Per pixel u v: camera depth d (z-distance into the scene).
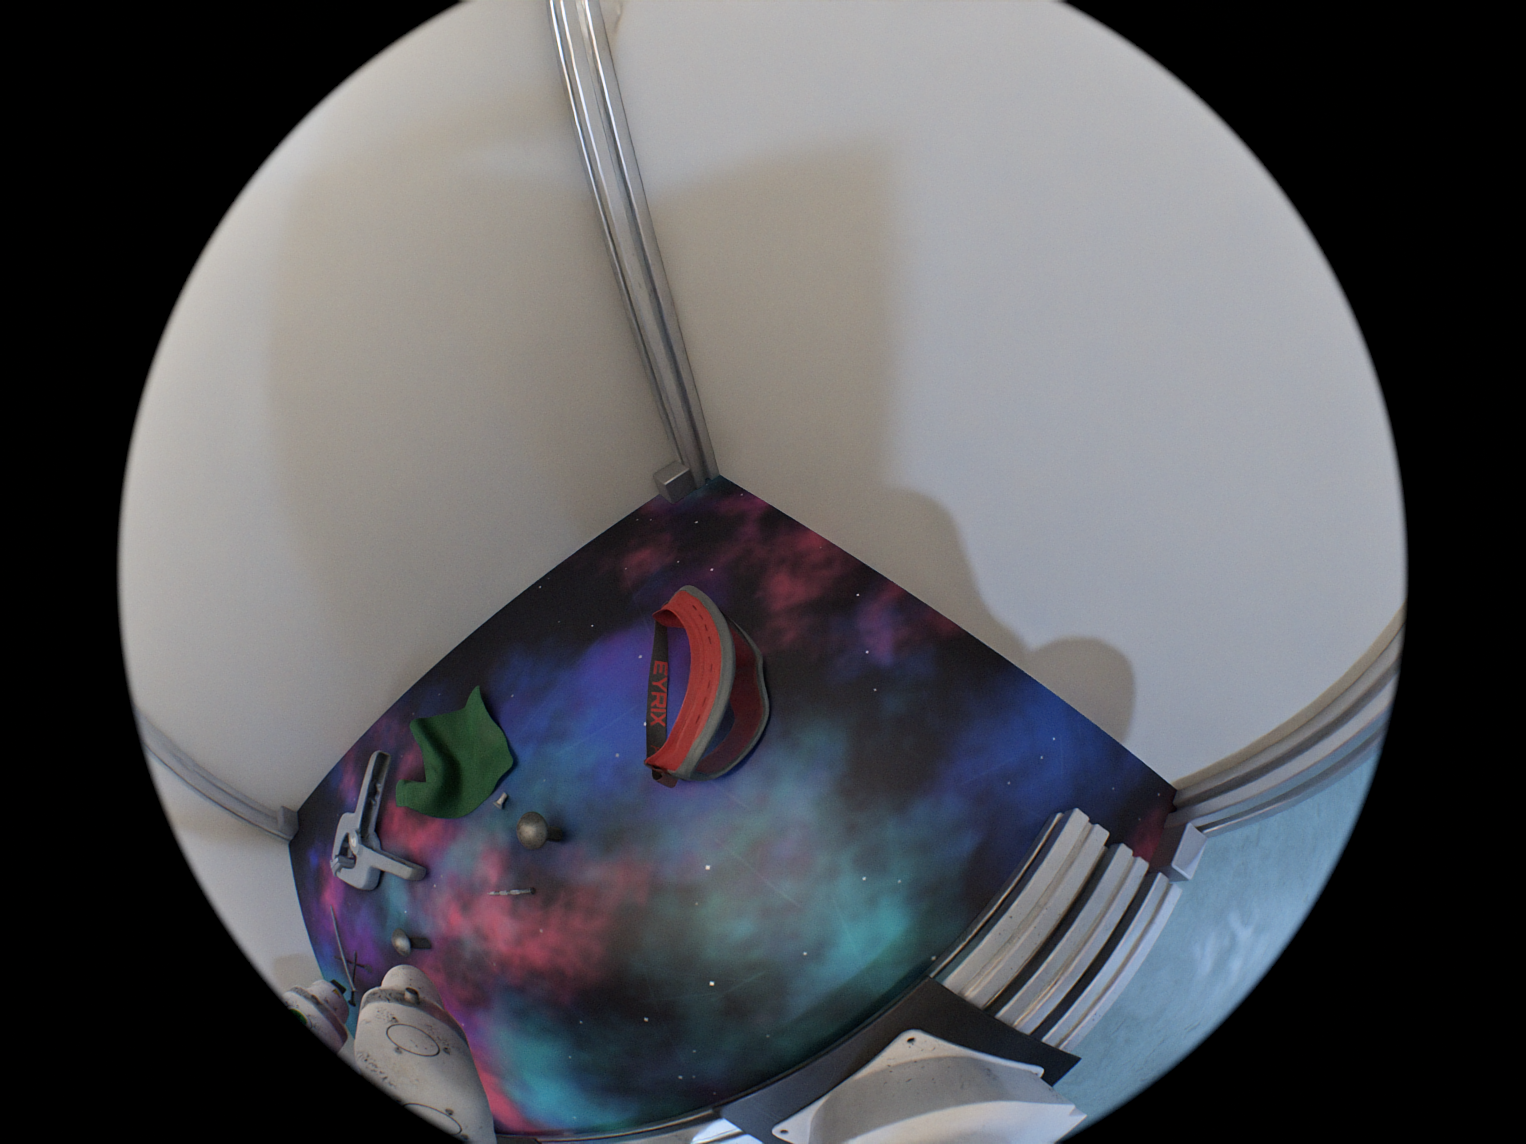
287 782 0.208
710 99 0.131
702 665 0.264
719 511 0.476
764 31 0.066
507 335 0.279
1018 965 0.117
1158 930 0.083
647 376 0.409
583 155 0.196
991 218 0.110
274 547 0.173
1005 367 0.163
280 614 0.194
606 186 0.218
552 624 0.400
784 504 0.442
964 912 0.177
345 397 0.188
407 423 0.251
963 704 0.281
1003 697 0.276
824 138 0.126
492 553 0.388
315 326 0.127
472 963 0.157
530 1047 0.104
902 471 0.274
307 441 0.172
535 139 0.160
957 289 0.152
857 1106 0.053
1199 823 0.119
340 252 0.105
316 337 0.134
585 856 0.239
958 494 0.244
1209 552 0.110
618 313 0.343
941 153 0.098
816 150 0.135
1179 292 0.064
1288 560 0.063
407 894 0.191
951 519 0.263
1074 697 0.247
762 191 0.181
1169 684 0.160
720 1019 0.147
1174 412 0.099
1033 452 0.180
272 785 0.181
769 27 0.062
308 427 0.168
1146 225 0.056
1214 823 0.107
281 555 0.182
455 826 0.251
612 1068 0.105
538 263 0.255
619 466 0.454
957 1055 0.077
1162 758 0.180
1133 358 0.103
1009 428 0.184
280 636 0.197
